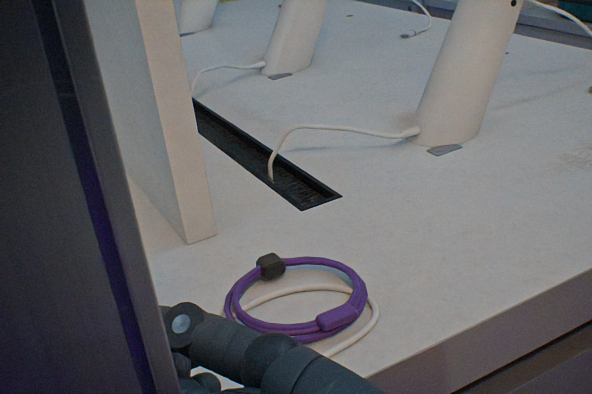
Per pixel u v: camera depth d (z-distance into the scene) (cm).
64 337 5.4
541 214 48.6
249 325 39.5
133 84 50.4
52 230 5.3
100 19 54.1
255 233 51.2
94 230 6.5
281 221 52.4
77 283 5.7
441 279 42.9
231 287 45.0
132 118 54.5
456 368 39.0
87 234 6.0
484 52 59.6
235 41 107.4
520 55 83.0
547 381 43.9
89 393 5.7
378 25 105.5
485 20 59.1
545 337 42.1
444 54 61.3
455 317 39.4
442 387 39.0
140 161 56.9
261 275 45.9
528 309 40.3
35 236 5.0
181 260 48.9
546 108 66.5
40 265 5.1
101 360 6.1
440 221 49.4
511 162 56.7
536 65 78.8
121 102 56.5
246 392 20.7
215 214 54.8
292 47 87.0
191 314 23.3
